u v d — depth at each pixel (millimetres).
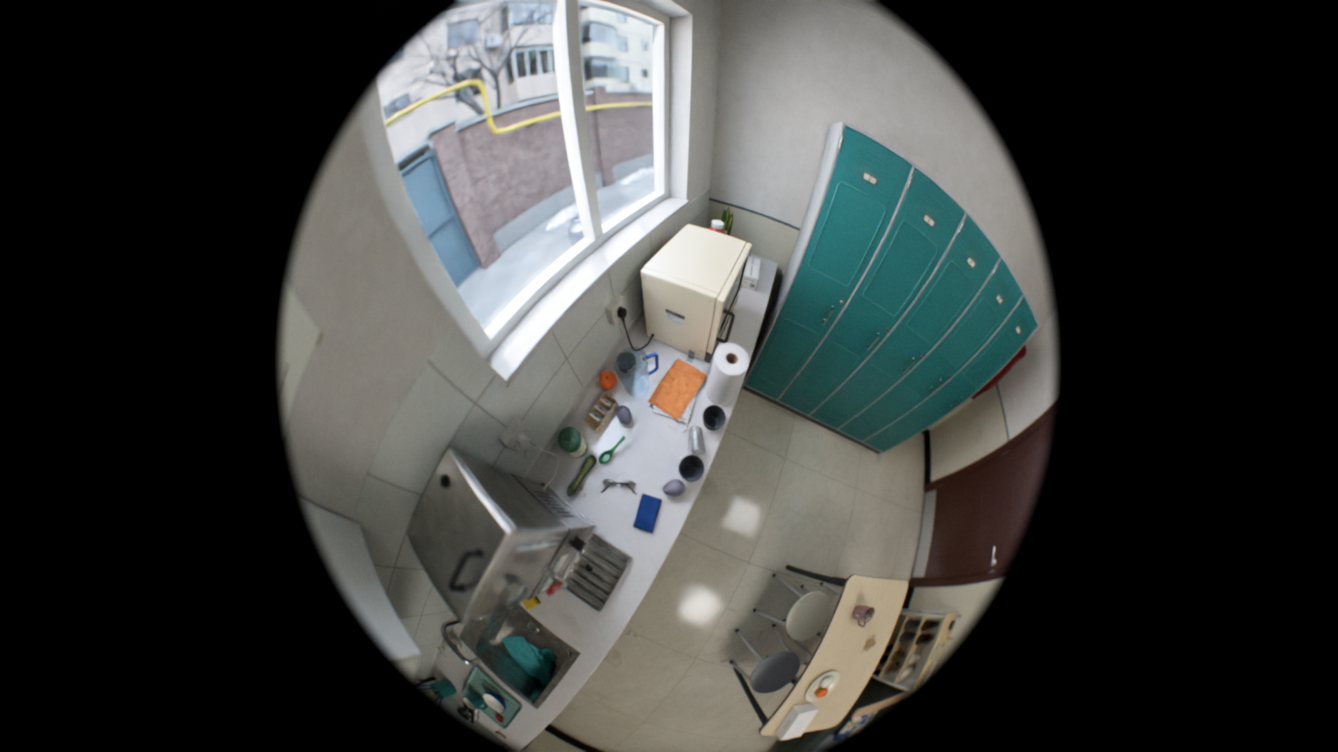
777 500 1448
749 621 965
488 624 385
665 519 712
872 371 1080
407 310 239
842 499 1384
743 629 933
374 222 116
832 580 689
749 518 1394
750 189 1229
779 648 789
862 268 772
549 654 439
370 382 181
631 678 704
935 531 812
